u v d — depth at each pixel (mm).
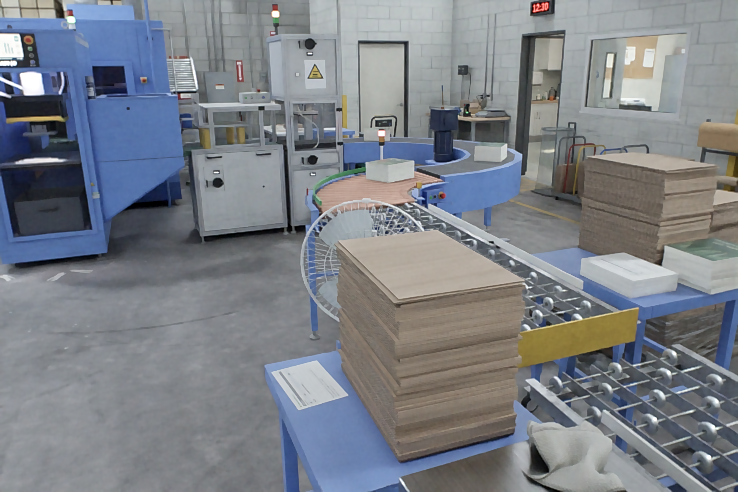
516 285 1200
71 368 3258
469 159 4800
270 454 2505
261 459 2474
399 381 1174
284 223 5846
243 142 5614
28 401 2935
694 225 2336
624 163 2374
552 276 2289
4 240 4793
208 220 5547
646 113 6463
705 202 2332
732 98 5514
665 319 2944
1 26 6059
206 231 5582
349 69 9590
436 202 3906
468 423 1262
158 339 3600
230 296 4275
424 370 1184
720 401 1511
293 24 10776
